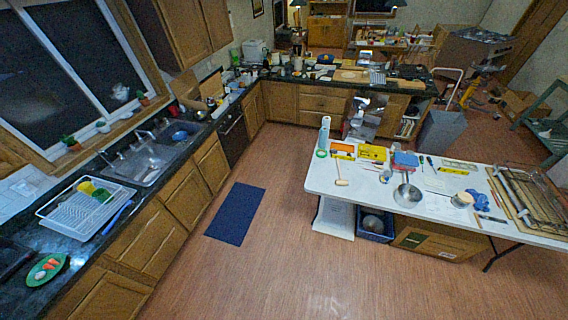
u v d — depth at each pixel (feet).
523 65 12.318
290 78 9.157
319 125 10.465
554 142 8.475
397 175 5.547
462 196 4.613
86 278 3.780
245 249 6.573
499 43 11.645
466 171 5.392
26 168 4.131
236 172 9.036
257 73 9.250
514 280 5.664
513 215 4.517
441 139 8.626
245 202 7.857
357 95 7.802
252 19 11.798
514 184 5.115
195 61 6.711
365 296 5.531
